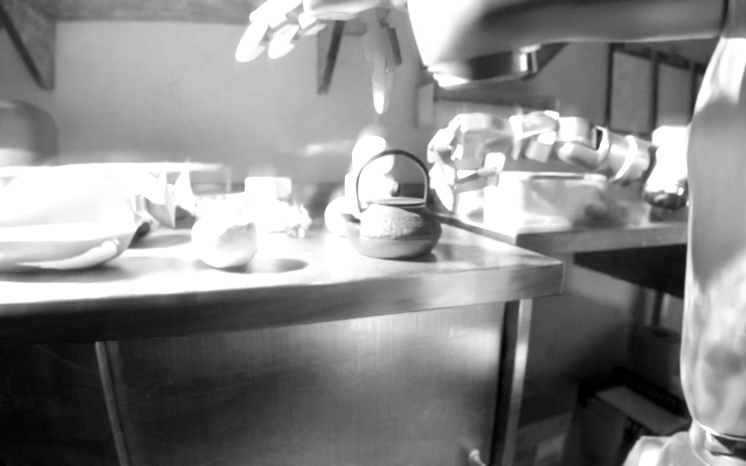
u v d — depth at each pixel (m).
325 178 1.019
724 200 0.192
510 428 0.502
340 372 0.435
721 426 0.201
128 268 0.363
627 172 0.476
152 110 0.864
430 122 0.981
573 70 1.216
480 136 0.490
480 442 0.521
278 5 0.333
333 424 0.443
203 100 0.896
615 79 1.264
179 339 0.374
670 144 0.778
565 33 0.155
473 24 0.166
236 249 0.355
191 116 0.894
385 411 0.463
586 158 0.484
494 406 0.517
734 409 0.192
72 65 0.790
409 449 0.484
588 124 0.484
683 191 0.450
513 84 1.153
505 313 0.501
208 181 0.930
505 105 1.024
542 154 0.507
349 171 1.037
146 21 0.822
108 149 0.846
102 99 0.824
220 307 0.312
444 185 0.514
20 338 0.264
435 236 0.422
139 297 0.291
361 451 0.462
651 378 1.328
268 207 0.587
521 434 0.898
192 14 0.802
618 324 1.479
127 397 0.365
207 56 0.883
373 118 1.034
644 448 0.380
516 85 1.157
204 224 0.355
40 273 0.332
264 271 0.365
